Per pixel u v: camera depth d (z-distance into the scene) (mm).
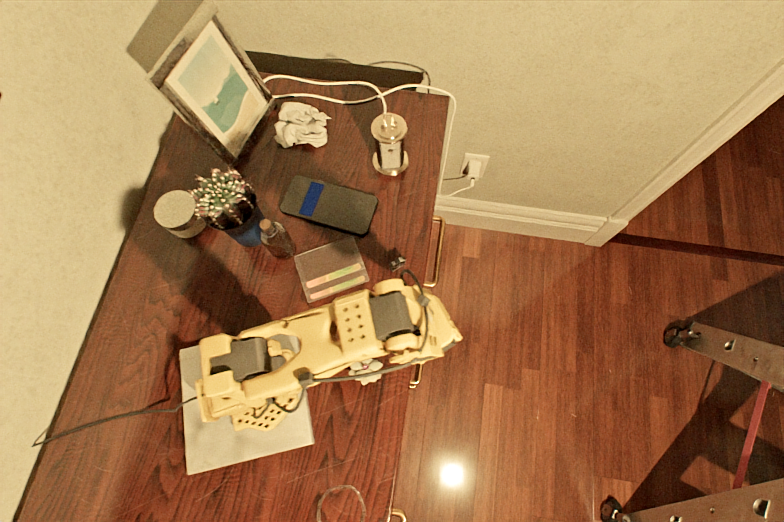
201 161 729
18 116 502
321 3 812
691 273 1557
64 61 552
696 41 766
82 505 558
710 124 951
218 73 636
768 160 1713
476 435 1379
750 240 1599
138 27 672
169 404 599
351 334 336
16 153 506
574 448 1366
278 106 766
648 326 1494
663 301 1523
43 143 539
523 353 1464
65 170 577
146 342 628
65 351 620
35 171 534
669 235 1607
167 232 686
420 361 387
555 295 1532
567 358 1459
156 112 742
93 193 630
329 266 660
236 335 631
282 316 640
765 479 1335
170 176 719
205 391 356
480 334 1486
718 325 1495
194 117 615
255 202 605
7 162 497
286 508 557
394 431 587
